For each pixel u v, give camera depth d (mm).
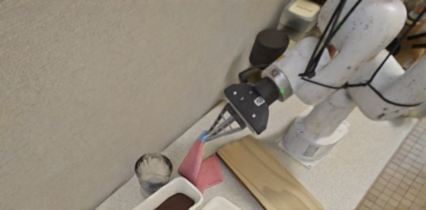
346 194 710
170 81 586
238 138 793
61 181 523
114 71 444
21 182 445
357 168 749
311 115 677
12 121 363
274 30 706
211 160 739
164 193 631
